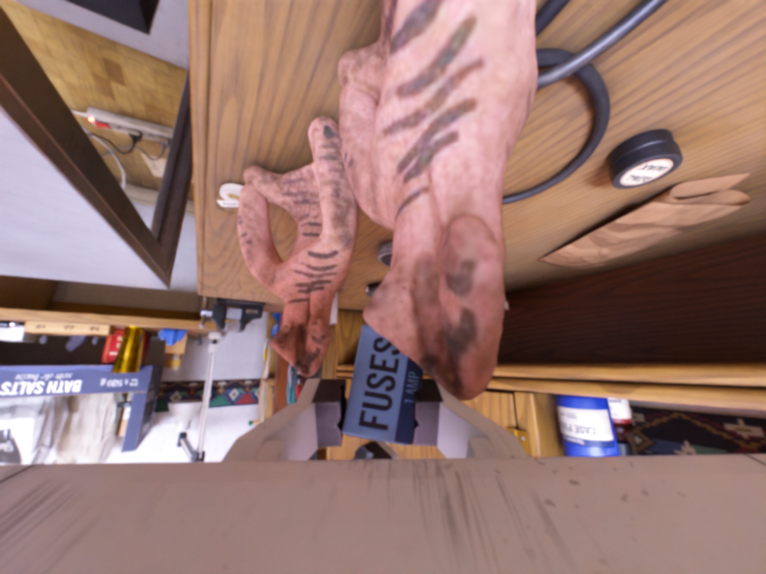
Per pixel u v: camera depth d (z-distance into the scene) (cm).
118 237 32.1
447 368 5.9
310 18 12.5
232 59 14.1
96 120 91.7
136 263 40.3
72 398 94.4
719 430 37.5
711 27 12.9
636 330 43.4
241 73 14.8
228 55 14.0
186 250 136.9
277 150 20.2
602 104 16.0
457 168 5.8
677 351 39.3
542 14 11.9
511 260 42.3
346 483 5.2
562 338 52.2
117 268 42.3
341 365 71.5
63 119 21.2
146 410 95.8
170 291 129.7
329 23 12.7
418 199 6.4
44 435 81.7
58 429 87.0
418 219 6.4
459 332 5.1
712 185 24.4
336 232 15.7
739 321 35.1
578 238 35.0
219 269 45.3
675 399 21.0
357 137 12.1
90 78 81.9
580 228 32.3
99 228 30.0
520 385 31.1
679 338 39.3
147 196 132.4
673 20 12.7
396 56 5.6
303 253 16.5
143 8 46.6
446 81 5.3
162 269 49.5
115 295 118.8
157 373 106.7
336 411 9.1
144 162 115.9
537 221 30.7
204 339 133.0
